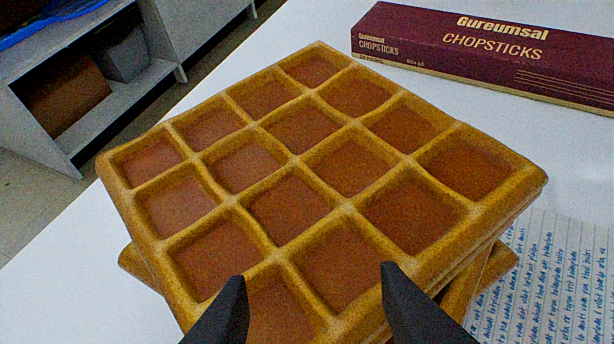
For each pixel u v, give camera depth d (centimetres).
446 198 17.1
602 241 24.5
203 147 21.8
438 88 36.2
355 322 14.0
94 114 149.7
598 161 28.6
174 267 16.4
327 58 25.8
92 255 28.6
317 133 21.5
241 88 24.3
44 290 27.1
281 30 46.6
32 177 146.8
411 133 20.6
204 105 23.5
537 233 25.4
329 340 13.6
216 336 8.6
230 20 187.5
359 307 14.2
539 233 25.4
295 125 22.1
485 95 34.8
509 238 25.4
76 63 142.0
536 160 29.4
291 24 47.3
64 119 143.7
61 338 24.7
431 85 36.6
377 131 21.0
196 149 21.7
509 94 34.5
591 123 31.1
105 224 30.3
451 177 18.3
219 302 10.0
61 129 143.8
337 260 16.3
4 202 139.9
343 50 42.2
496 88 34.7
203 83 41.3
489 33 35.3
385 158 19.4
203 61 185.7
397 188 18.3
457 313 16.9
